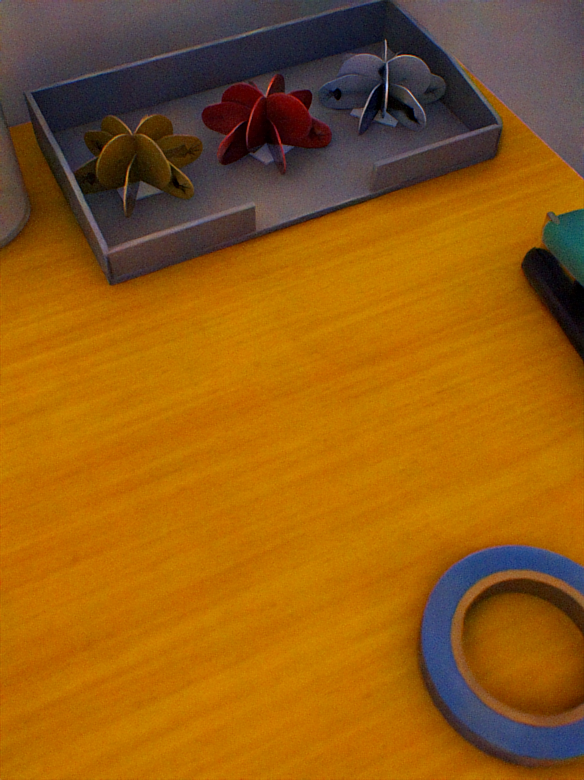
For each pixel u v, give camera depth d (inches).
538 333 14.18
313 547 11.87
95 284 14.77
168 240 14.54
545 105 24.57
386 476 12.55
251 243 15.39
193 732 10.41
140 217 15.55
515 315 14.41
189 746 10.31
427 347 13.99
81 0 16.23
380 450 12.81
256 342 14.03
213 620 11.24
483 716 10.10
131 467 12.61
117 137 15.01
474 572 11.18
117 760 10.21
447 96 17.37
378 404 13.31
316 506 12.25
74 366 13.71
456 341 14.07
